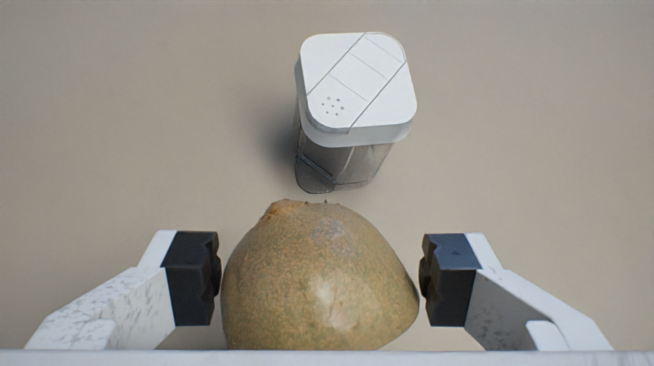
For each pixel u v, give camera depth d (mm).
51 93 284
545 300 94
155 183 272
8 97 280
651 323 278
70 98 285
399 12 341
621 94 339
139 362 69
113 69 295
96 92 288
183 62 303
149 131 283
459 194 293
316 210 119
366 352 72
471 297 107
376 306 104
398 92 213
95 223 259
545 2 363
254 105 298
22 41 295
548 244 289
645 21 369
